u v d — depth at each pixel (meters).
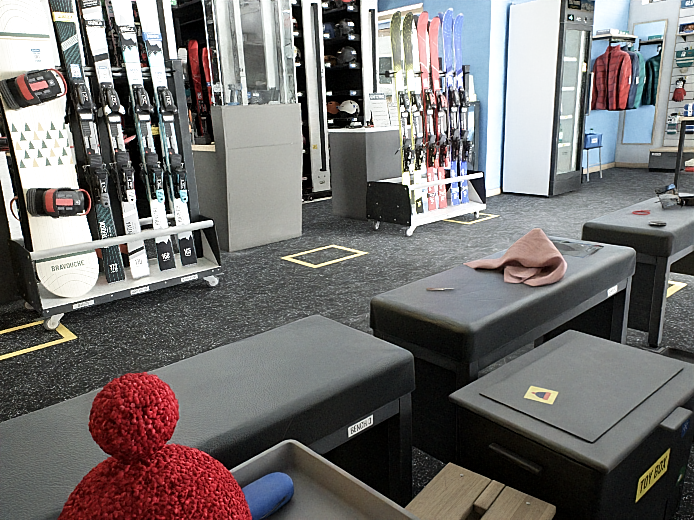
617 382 1.269
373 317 1.584
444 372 1.457
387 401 1.190
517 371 1.340
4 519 0.761
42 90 2.615
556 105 5.535
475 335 1.346
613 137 7.915
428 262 3.672
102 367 2.345
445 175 5.198
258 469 0.876
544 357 1.406
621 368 1.333
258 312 2.899
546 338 2.277
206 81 5.532
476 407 1.200
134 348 2.521
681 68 7.149
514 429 1.129
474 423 1.226
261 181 4.172
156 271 3.207
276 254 4.052
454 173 4.776
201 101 5.787
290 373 1.132
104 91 2.860
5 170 4.317
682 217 2.381
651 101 7.540
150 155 3.024
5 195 4.346
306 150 6.301
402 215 4.377
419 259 3.752
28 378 2.279
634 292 2.319
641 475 1.157
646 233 2.211
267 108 4.056
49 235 2.788
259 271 3.641
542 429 1.108
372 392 1.149
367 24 6.473
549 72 5.518
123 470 0.559
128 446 0.528
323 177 6.437
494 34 5.669
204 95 5.973
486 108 5.837
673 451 1.272
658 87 7.444
